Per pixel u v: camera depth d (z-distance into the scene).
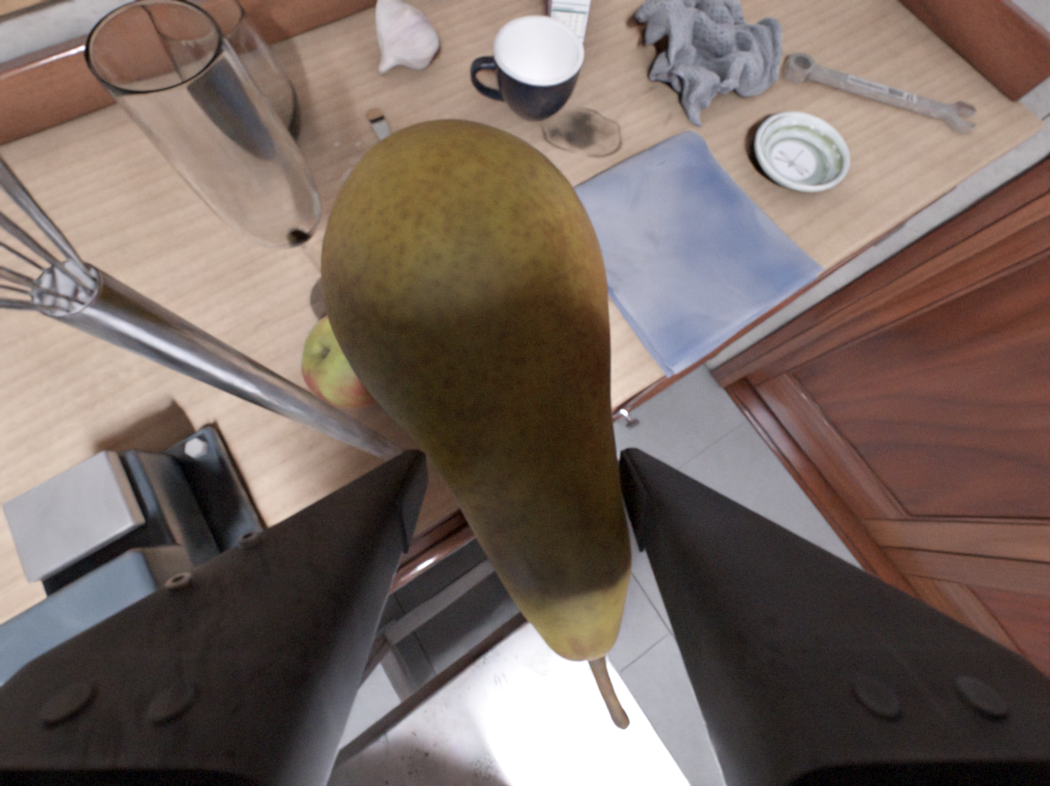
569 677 0.315
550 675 0.314
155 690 0.050
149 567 0.226
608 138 0.441
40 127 0.402
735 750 0.055
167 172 0.402
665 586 0.081
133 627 0.058
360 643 0.070
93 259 0.374
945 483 0.957
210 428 0.332
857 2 0.518
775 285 0.395
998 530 0.898
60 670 0.052
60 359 0.349
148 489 0.272
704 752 1.071
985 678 0.051
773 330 1.040
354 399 0.304
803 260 0.396
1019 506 0.846
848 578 0.066
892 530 1.149
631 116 0.450
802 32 0.499
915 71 0.491
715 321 0.382
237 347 0.359
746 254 0.404
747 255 0.404
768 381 1.262
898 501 1.094
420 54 0.423
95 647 0.055
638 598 1.160
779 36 0.449
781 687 0.051
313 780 0.054
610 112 0.450
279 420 0.345
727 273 0.399
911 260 0.696
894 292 0.744
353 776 0.292
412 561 0.425
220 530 0.309
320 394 0.302
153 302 0.082
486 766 0.297
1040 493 0.802
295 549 0.074
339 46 0.455
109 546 0.258
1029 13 0.477
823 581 0.066
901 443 0.999
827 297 0.870
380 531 0.082
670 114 0.454
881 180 0.445
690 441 1.286
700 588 0.067
